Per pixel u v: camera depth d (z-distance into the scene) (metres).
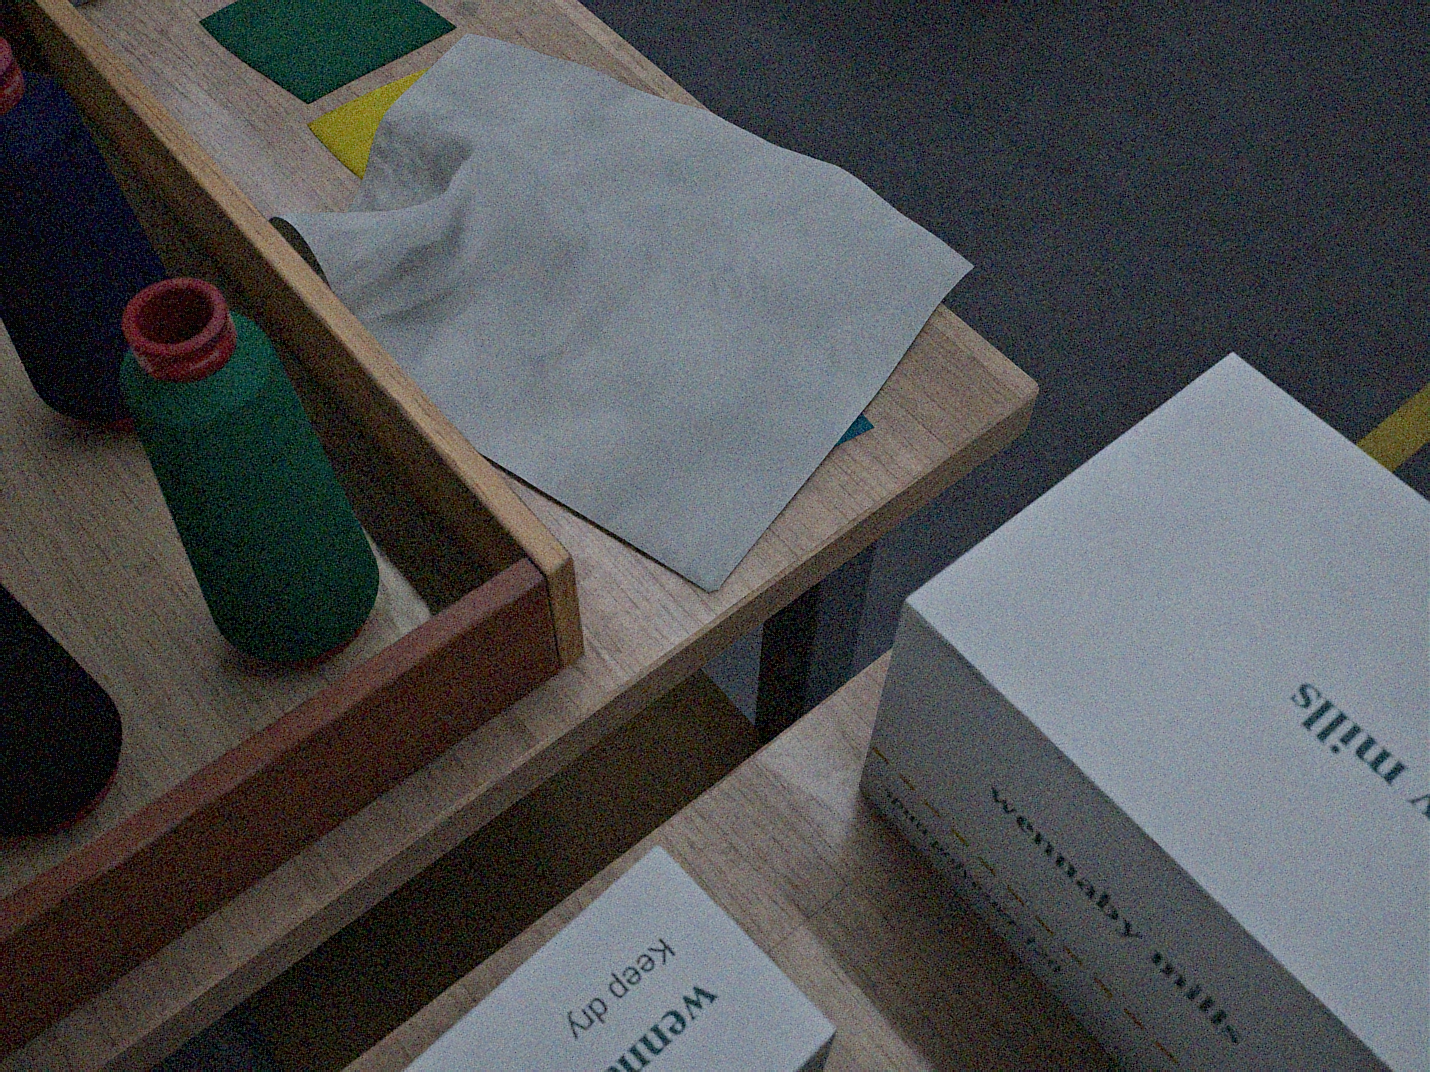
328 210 0.671
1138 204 1.877
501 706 0.526
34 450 0.587
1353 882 0.363
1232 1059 0.401
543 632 0.509
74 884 0.423
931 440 0.603
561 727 0.529
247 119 0.704
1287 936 0.356
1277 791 0.377
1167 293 1.793
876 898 0.495
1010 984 0.480
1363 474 0.433
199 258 0.646
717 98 1.978
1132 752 0.382
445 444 0.511
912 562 1.572
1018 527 0.421
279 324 0.604
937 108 1.973
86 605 0.548
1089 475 0.431
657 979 0.412
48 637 0.457
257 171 0.684
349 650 0.539
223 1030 0.650
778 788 0.517
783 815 0.511
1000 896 0.469
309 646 0.512
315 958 0.830
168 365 0.404
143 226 0.657
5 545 0.562
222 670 0.534
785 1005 0.408
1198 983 0.392
